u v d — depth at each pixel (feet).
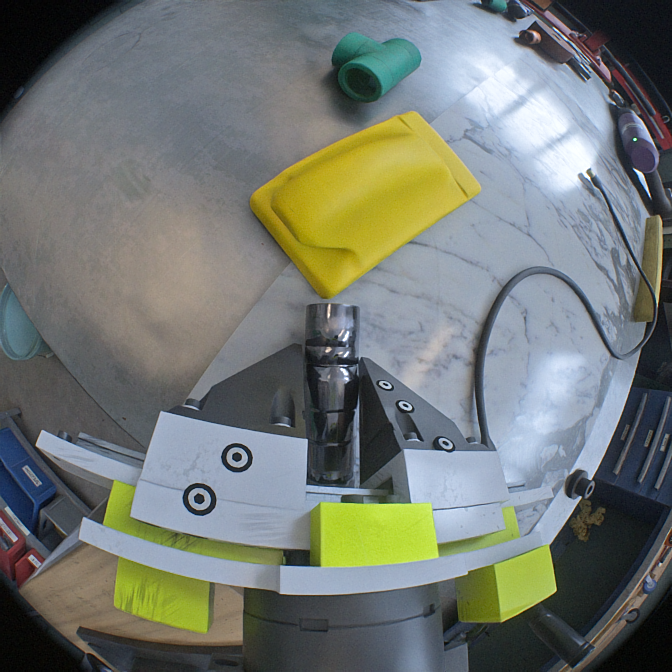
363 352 0.495
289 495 0.211
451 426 0.345
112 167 0.394
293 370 0.368
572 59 0.693
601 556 2.976
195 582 0.183
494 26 0.603
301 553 0.213
